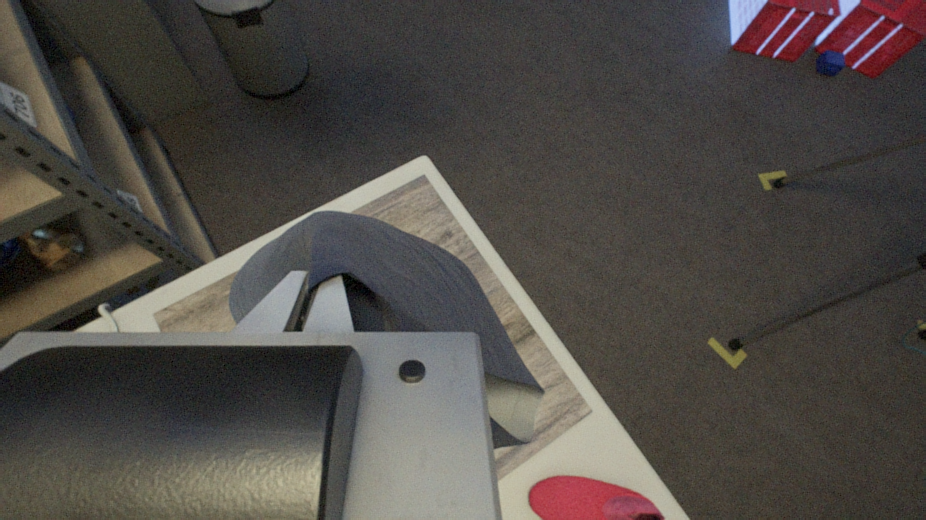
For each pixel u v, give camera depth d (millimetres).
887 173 1675
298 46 1515
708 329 1406
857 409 1349
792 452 1291
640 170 1598
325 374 79
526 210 1508
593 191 1553
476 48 1744
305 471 67
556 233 1485
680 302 1431
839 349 1413
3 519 62
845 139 1719
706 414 1312
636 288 1437
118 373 76
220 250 1381
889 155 1707
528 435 388
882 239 1571
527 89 1690
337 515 76
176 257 978
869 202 1623
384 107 1614
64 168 664
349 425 88
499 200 1513
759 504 1235
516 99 1669
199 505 65
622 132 1652
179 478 66
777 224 1561
